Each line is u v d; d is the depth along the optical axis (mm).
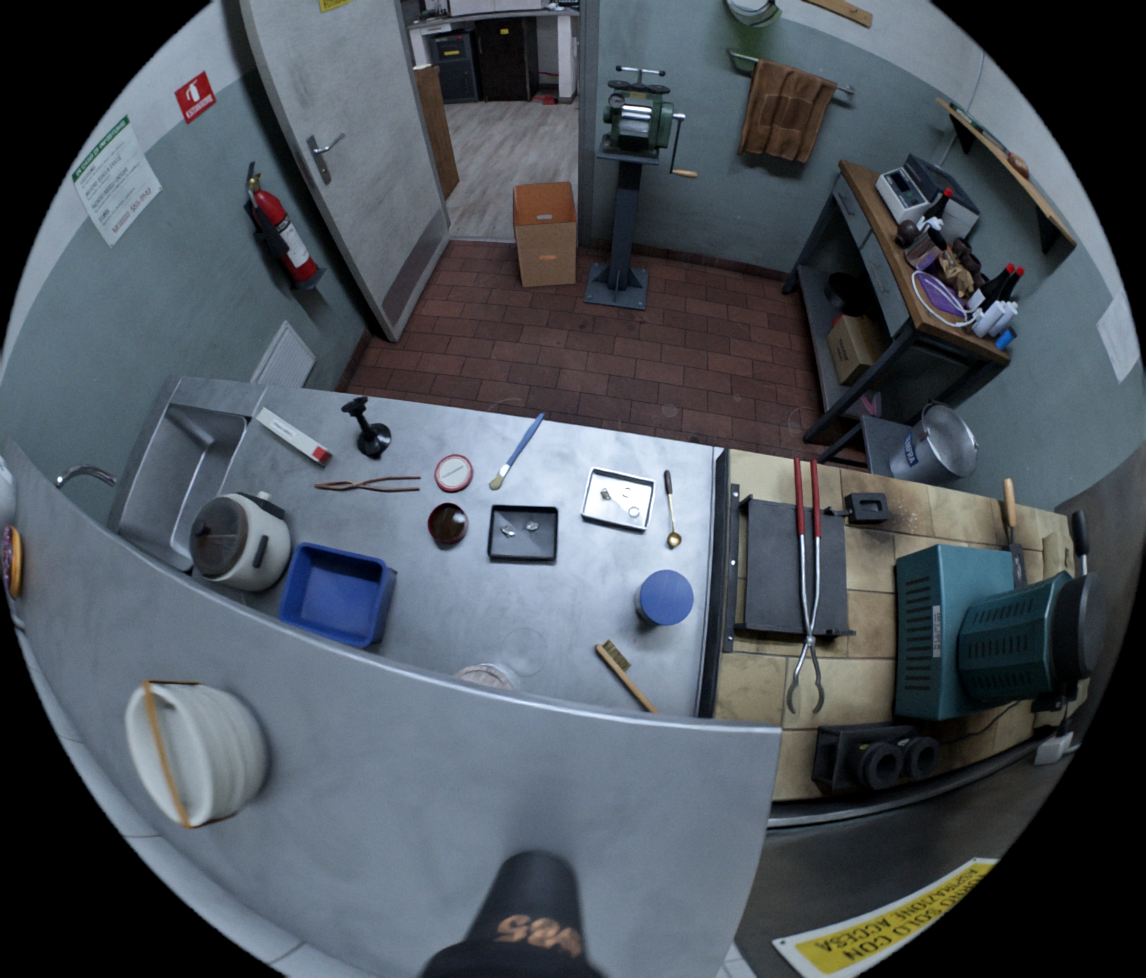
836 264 1994
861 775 388
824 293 1851
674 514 725
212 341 1054
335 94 1028
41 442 448
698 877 147
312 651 195
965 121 735
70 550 206
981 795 327
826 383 1618
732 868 148
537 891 115
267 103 894
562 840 159
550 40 3016
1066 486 661
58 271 384
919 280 1036
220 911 82
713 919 134
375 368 1943
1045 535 611
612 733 182
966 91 745
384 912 133
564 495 740
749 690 542
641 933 133
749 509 620
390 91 1317
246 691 182
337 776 168
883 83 1000
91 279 525
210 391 852
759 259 2122
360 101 1173
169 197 699
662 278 2193
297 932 111
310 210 1347
